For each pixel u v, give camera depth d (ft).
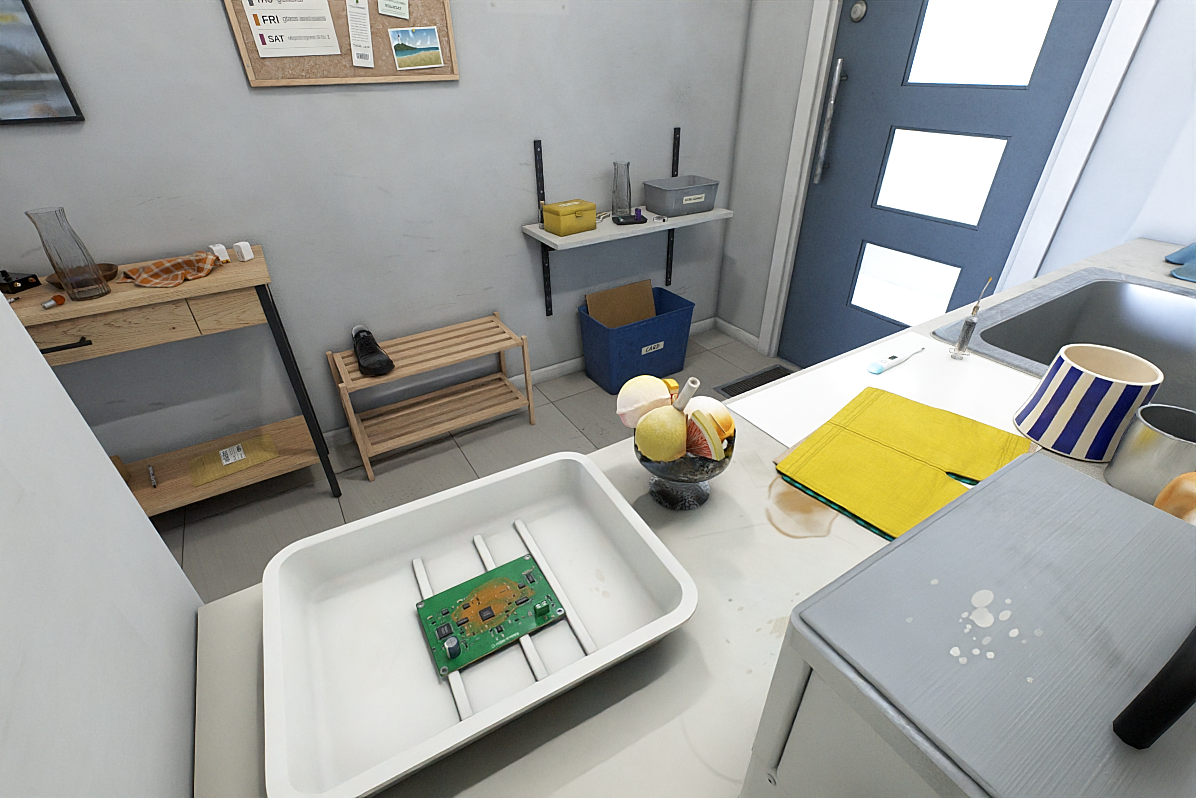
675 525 1.671
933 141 5.901
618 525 1.540
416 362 6.146
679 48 6.939
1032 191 5.235
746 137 7.890
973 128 5.499
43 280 4.626
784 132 7.320
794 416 2.156
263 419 6.305
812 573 1.509
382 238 6.090
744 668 1.279
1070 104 4.759
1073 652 0.619
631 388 1.631
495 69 5.912
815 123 6.889
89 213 4.723
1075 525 0.784
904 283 6.644
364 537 1.493
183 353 5.578
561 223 6.366
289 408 6.405
